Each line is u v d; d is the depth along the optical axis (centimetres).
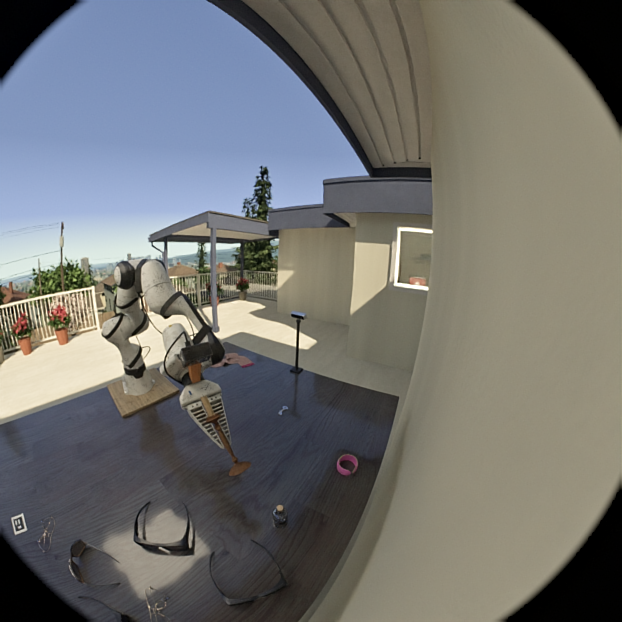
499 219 18.7
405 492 39.2
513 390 12.3
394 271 290.1
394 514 38.0
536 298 10.8
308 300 570.8
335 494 49.1
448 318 51.4
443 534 11.9
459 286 42.2
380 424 79.3
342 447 68.4
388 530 34.4
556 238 7.4
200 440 66.9
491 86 9.6
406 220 268.3
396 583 12.0
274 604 16.7
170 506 38.2
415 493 30.9
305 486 52.4
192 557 25.3
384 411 87.5
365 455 63.8
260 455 64.0
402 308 294.4
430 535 14.4
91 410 64.1
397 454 87.4
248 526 37.8
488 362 19.8
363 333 333.4
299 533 36.8
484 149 19.2
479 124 18.1
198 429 72.3
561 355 6.6
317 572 25.5
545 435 5.9
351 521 39.6
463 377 28.8
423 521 19.2
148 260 68.3
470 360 27.1
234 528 36.5
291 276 585.8
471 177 28.9
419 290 275.2
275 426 79.3
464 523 9.8
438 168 76.5
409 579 10.4
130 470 45.1
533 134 6.6
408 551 16.8
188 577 19.4
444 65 22.7
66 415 54.0
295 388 107.2
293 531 37.3
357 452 65.5
